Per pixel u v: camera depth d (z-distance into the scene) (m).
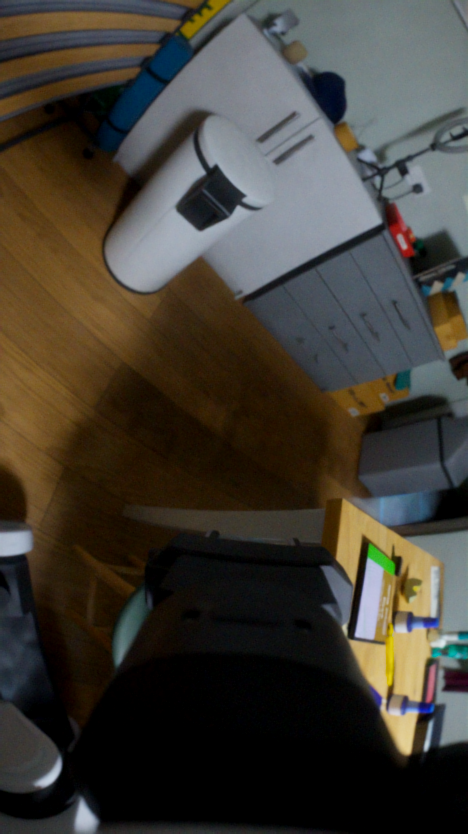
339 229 1.139
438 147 0.933
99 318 0.883
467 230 1.400
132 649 0.060
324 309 1.457
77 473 0.700
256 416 1.407
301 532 0.421
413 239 1.414
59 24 0.254
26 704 0.227
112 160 1.020
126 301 0.987
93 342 0.848
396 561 0.480
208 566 0.132
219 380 1.277
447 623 1.260
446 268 1.261
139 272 0.934
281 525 0.449
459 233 1.423
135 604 0.366
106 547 0.693
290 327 1.577
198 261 1.351
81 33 0.336
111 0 0.304
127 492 0.811
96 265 0.907
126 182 1.076
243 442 1.291
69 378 0.755
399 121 1.098
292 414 1.645
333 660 0.062
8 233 0.637
